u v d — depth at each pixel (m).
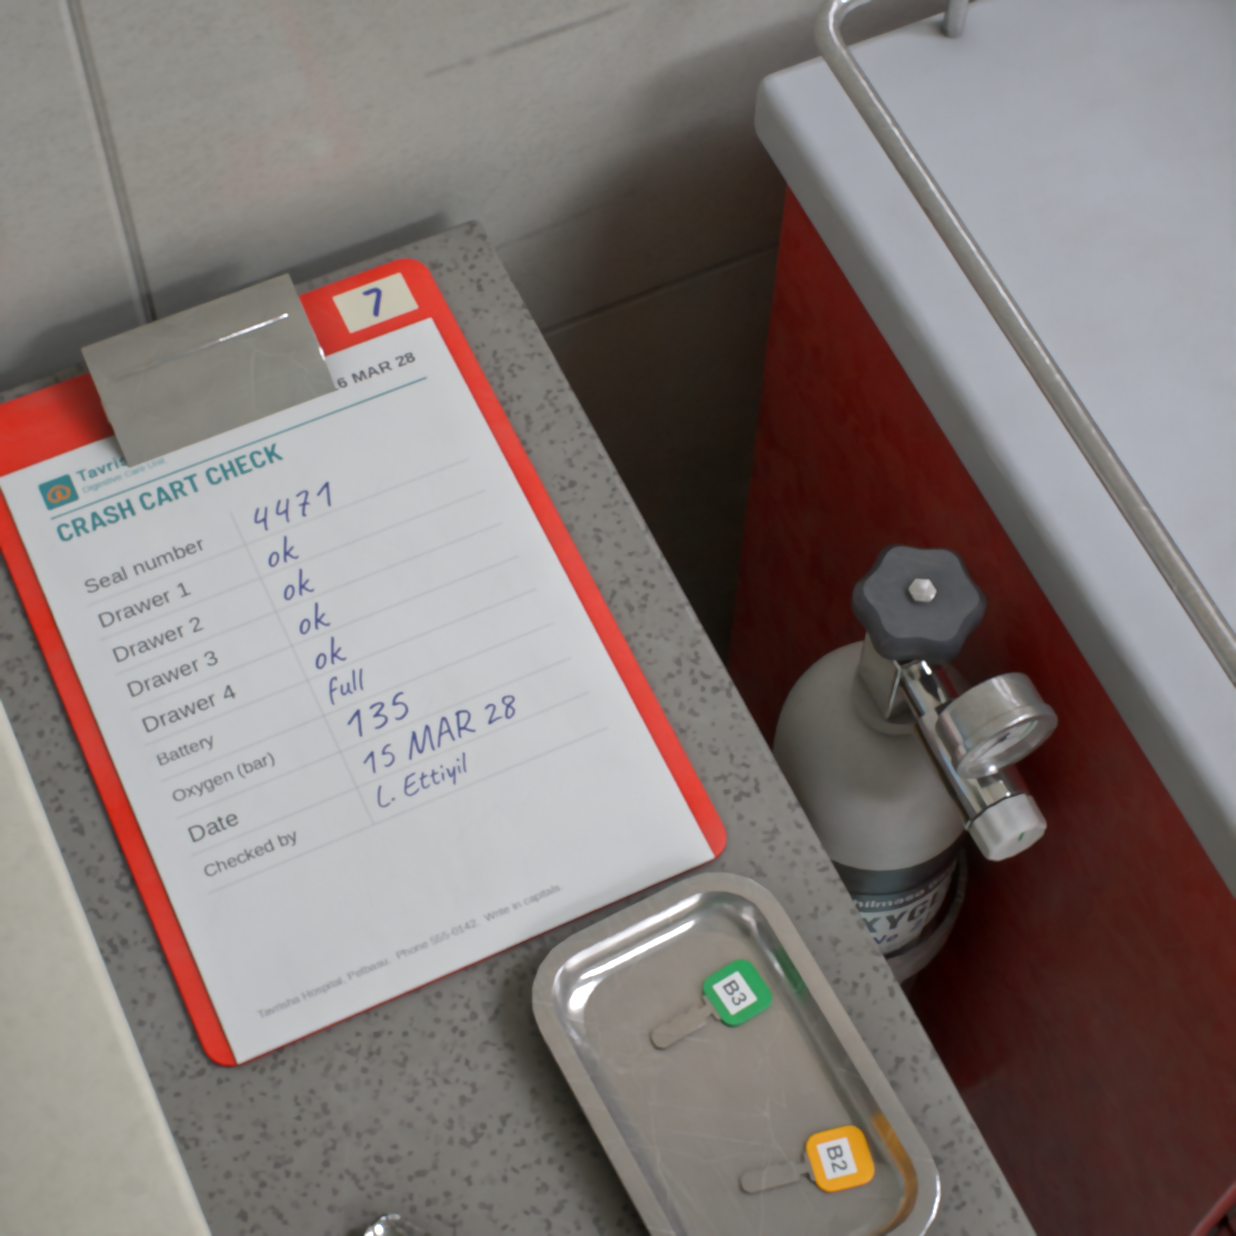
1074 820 1.158
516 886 1.026
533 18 1.127
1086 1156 1.325
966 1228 0.967
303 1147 0.977
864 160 1.115
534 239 1.269
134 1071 0.506
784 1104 0.985
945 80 1.138
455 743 1.057
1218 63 1.146
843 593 1.350
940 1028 1.489
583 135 1.215
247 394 1.130
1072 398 0.990
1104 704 1.074
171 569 1.094
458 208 1.219
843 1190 0.969
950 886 1.368
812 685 1.155
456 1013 1.004
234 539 1.102
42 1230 0.490
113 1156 0.497
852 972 1.016
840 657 1.159
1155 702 0.991
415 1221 0.964
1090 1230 1.366
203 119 1.085
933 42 1.149
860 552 1.298
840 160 1.115
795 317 1.255
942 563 1.055
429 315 1.163
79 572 1.093
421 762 1.052
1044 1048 1.323
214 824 1.037
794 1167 0.971
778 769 1.060
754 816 1.048
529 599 1.091
